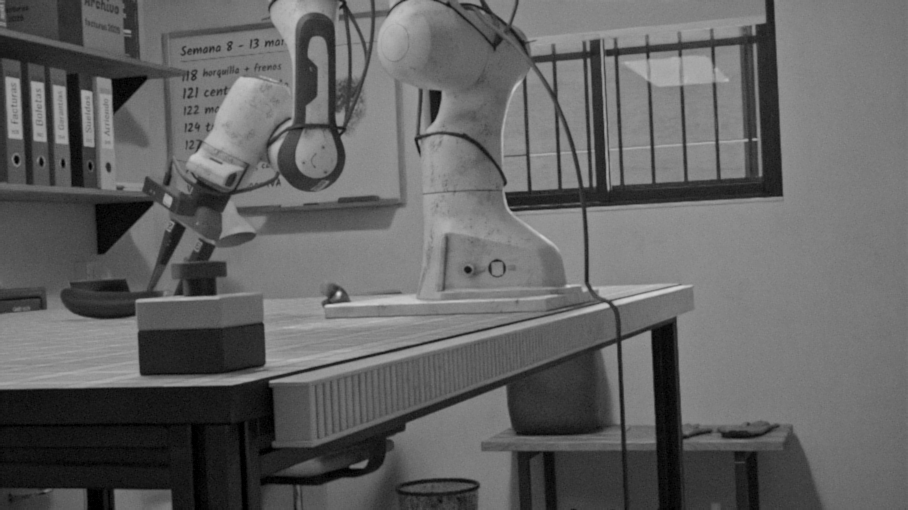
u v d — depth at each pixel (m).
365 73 1.949
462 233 1.780
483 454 4.281
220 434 0.872
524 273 1.766
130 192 3.946
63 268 4.115
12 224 3.886
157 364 0.961
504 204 1.827
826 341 3.955
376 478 4.393
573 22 4.179
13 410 0.910
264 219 4.499
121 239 4.430
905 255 3.884
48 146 3.615
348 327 1.510
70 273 4.148
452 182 1.793
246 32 4.494
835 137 3.938
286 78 4.452
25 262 3.936
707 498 4.068
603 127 4.212
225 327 0.953
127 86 4.259
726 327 4.042
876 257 3.909
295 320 1.755
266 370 0.960
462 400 1.326
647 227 4.109
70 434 0.908
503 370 1.327
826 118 3.944
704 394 4.066
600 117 4.215
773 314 4.000
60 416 0.898
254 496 0.903
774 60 4.047
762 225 4.005
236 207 4.512
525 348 1.402
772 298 4.000
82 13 3.773
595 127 4.220
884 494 3.913
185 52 4.564
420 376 1.101
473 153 1.793
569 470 4.196
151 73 4.203
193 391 0.867
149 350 0.963
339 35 4.393
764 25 4.083
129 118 4.509
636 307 1.980
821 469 3.966
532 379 3.953
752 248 4.015
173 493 0.884
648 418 4.119
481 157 1.797
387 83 4.345
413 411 1.196
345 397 0.959
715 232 4.047
